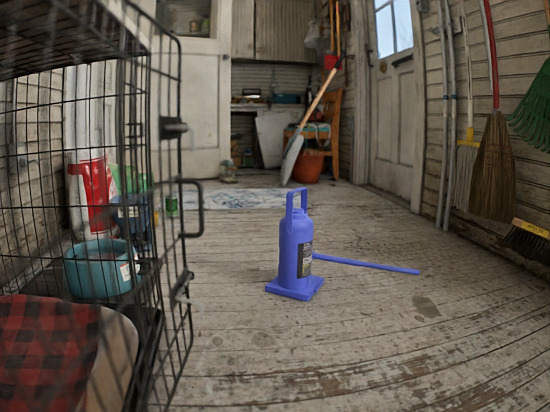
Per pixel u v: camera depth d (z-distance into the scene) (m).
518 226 0.873
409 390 0.504
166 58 2.469
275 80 3.984
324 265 1.117
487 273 0.960
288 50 3.648
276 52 3.640
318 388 0.541
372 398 0.499
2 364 0.424
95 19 0.377
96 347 0.523
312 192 2.396
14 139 0.891
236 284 0.978
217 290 0.938
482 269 0.997
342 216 1.748
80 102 1.450
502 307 0.732
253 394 0.529
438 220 1.518
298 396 0.522
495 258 1.082
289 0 3.497
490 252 1.148
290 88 4.027
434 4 1.356
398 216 1.742
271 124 3.623
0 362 0.427
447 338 0.647
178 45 0.446
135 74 0.310
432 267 1.055
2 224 0.851
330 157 3.185
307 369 0.599
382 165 2.426
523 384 0.427
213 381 0.561
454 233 1.420
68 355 0.499
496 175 0.983
